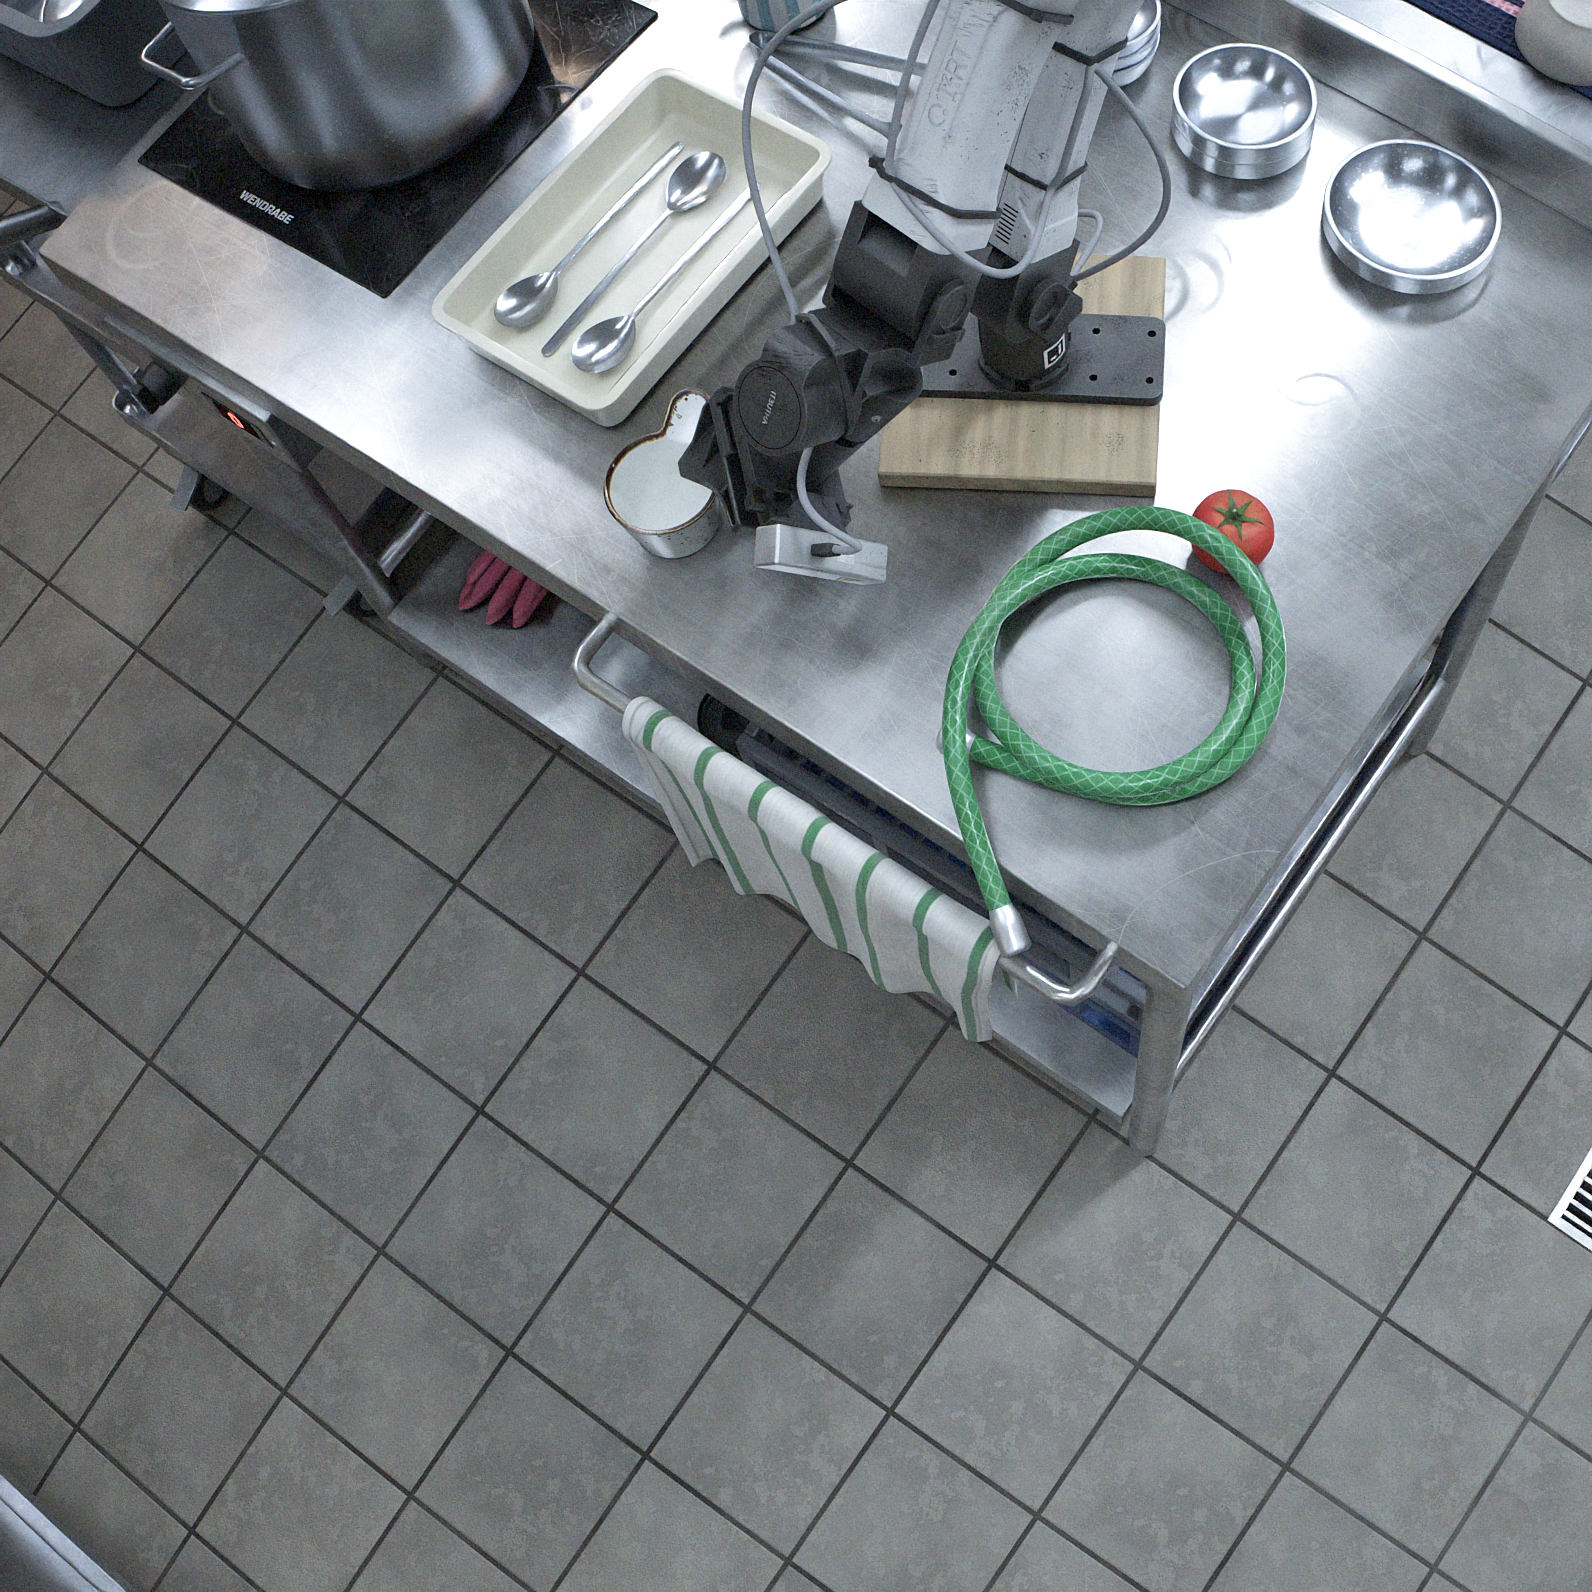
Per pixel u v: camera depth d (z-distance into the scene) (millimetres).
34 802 2031
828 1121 1961
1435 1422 1903
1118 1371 1912
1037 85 924
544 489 1177
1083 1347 1916
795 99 1243
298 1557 1865
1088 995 1145
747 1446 1893
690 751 1166
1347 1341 1919
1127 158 1232
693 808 1309
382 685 2059
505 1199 1942
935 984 1336
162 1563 1860
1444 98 1190
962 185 905
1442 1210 1947
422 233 1216
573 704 1883
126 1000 1983
